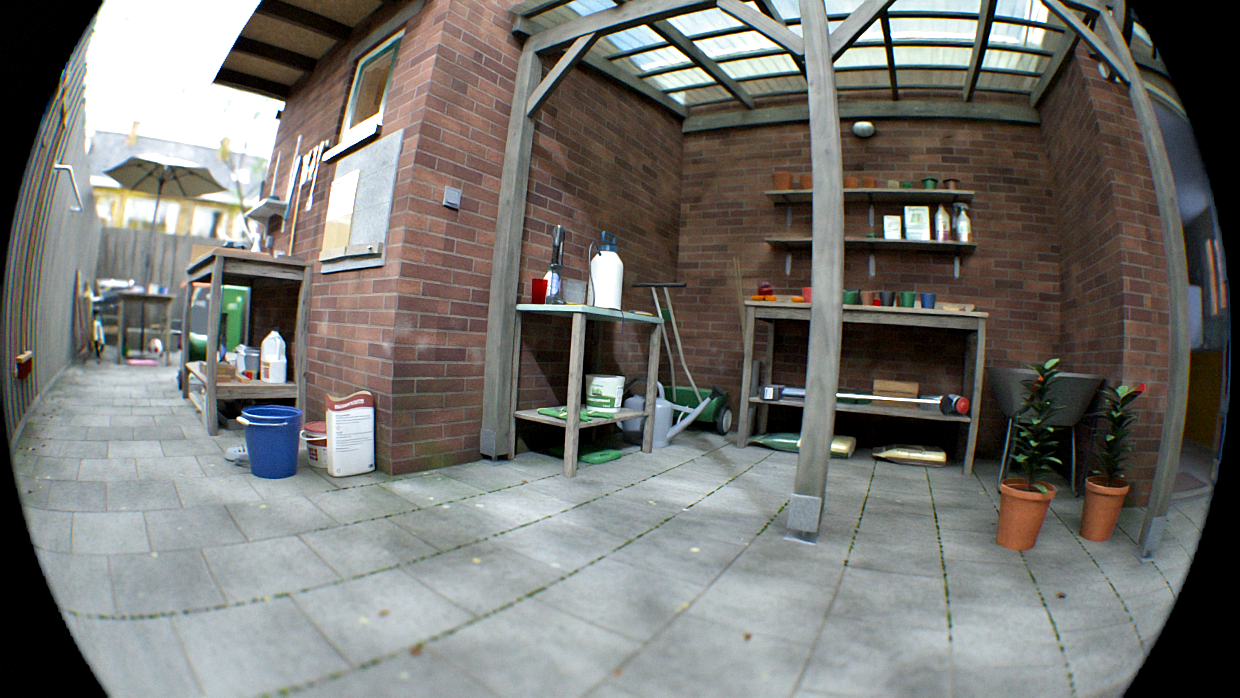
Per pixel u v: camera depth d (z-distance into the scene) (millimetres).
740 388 3354
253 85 2604
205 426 1860
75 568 403
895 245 2698
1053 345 2178
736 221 3398
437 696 600
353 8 2091
